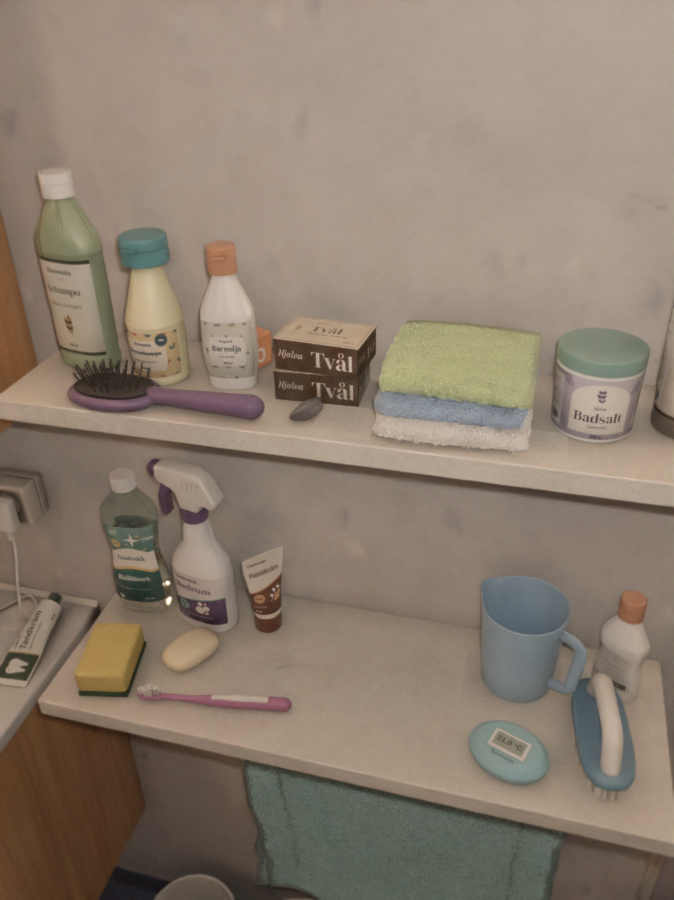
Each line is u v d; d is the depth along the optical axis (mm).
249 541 1117
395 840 1213
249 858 1563
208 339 823
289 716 968
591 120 727
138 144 854
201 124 825
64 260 827
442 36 724
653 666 1023
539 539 985
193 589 1055
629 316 812
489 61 724
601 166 745
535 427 772
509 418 717
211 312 807
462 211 801
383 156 793
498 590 997
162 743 1435
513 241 803
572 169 753
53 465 1141
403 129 775
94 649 1013
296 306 906
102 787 1370
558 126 737
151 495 1120
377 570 1082
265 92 791
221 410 788
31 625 1201
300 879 1360
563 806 859
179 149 845
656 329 811
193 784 1478
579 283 807
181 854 1625
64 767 1238
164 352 839
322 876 1298
